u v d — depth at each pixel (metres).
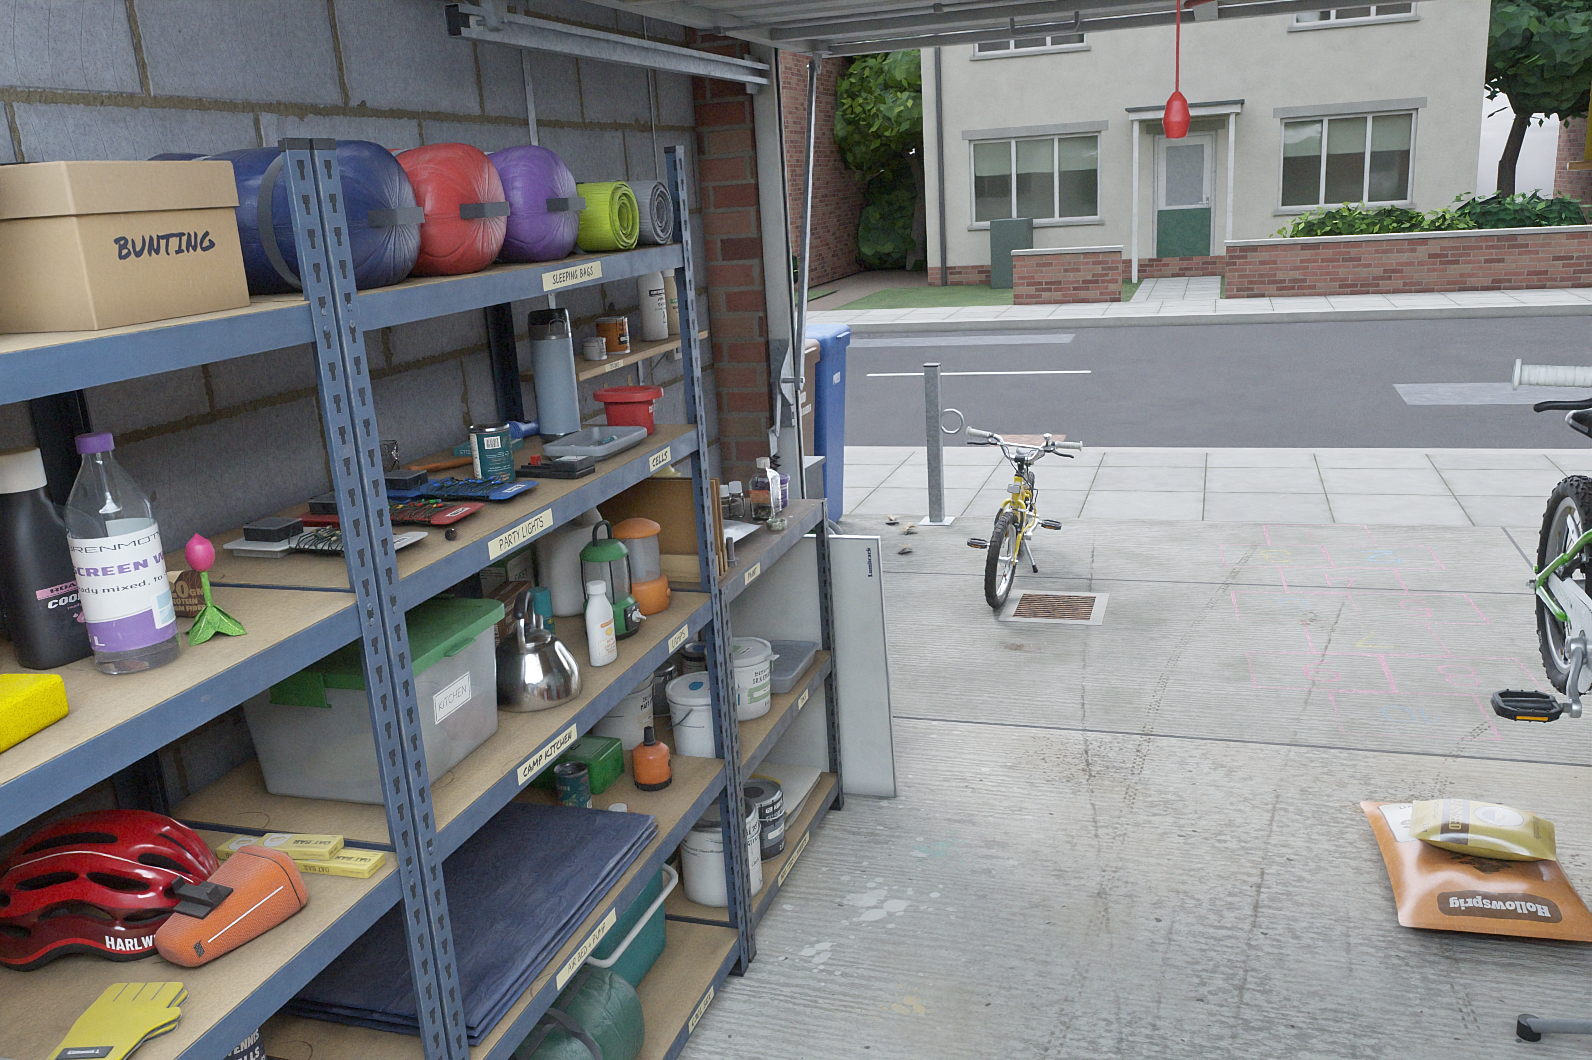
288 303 1.487
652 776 2.667
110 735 1.224
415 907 1.699
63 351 1.163
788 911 3.166
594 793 2.680
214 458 1.955
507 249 2.057
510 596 2.436
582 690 2.221
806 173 3.780
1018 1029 2.678
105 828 1.523
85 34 1.715
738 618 3.658
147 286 1.329
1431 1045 2.553
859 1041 2.672
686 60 3.130
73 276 1.258
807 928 3.088
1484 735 3.868
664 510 2.784
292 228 1.585
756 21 3.314
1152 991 2.773
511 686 2.132
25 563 1.363
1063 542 6.126
